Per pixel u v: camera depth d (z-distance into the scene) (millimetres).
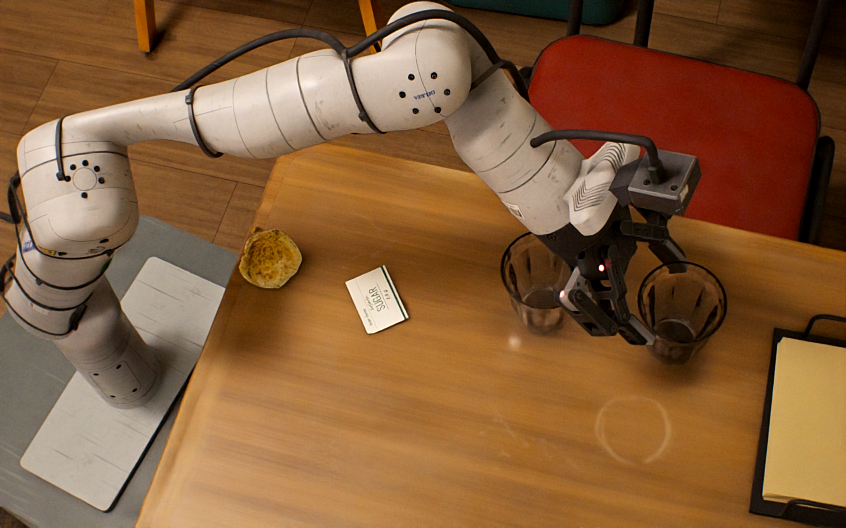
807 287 1138
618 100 1585
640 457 1073
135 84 2250
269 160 2147
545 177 946
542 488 1067
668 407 1093
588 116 1577
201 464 1100
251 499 1081
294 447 1101
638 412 1093
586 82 1607
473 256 1180
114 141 972
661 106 1574
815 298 1132
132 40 2301
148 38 2241
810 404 1060
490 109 932
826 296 1132
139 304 1678
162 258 1721
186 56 2272
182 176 2145
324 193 1226
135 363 1528
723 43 2196
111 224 953
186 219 2102
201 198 2120
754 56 2178
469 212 1203
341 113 908
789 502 998
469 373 1123
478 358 1130
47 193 945
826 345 1085
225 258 1714
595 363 1119
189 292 1681
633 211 1191
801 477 1029
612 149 946
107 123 953
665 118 1562
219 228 2089
